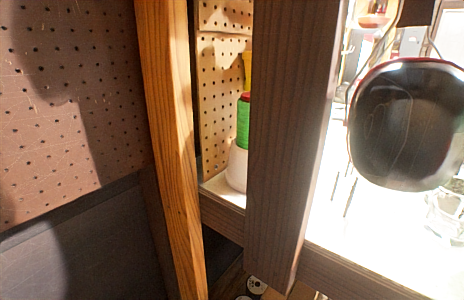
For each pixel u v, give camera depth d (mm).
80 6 287
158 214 553
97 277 518
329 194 419
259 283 786
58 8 267
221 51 387
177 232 492
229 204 401
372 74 152
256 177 287
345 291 307
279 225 290
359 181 461
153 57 336
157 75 344
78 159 340
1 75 240
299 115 223
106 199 494
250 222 324
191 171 414
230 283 833
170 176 423
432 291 239
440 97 119
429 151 129
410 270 265
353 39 1196
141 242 614
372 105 144
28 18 246
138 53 378
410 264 273
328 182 457
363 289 287
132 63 374
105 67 339
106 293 551
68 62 294
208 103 396
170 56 312
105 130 366
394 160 143
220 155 469
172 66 318
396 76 135
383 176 152
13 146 266
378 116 141
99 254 509
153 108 382
